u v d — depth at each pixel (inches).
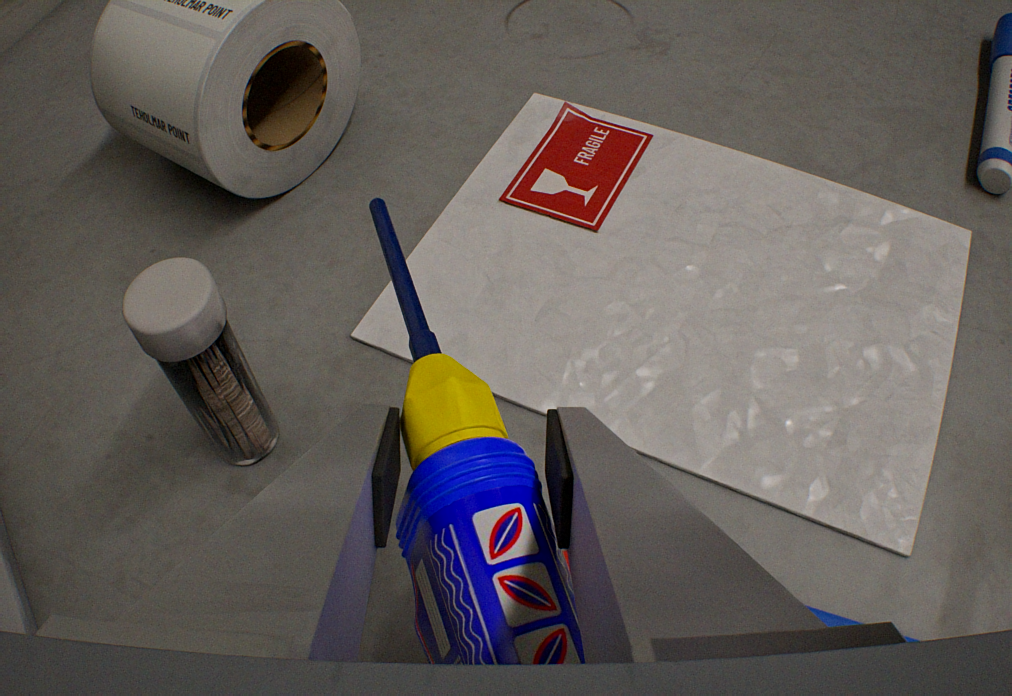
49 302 11.91
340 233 12.23
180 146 11.20
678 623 3.50
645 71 14.12
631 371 10.37
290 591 3.73
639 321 10.81
